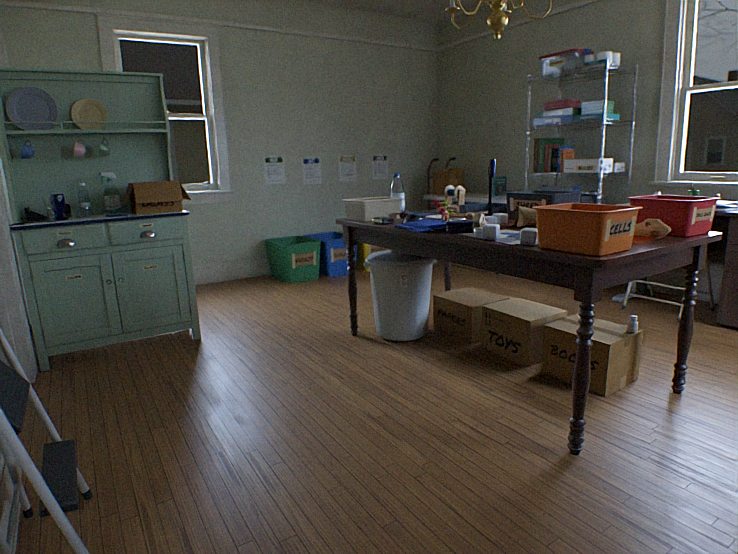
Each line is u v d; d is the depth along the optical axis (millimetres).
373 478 1656
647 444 1779
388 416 2073
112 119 2944
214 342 3043
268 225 4933
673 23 3435
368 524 1437
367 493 1579
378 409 2136
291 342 3004
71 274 2647
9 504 1436
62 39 3700
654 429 1877
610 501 1485
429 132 5838
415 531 1401
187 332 3250
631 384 2272
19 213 2714
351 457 1783
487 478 1632
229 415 2119
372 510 1497
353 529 1418
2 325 2361
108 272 2744
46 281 2585
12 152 2690
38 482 1123
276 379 2477
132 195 2852
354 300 3024
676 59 3463
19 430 1120
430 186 5991
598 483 1575
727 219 3197
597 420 1968
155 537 1397
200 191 4457
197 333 3091
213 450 1850
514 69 4766
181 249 2947
